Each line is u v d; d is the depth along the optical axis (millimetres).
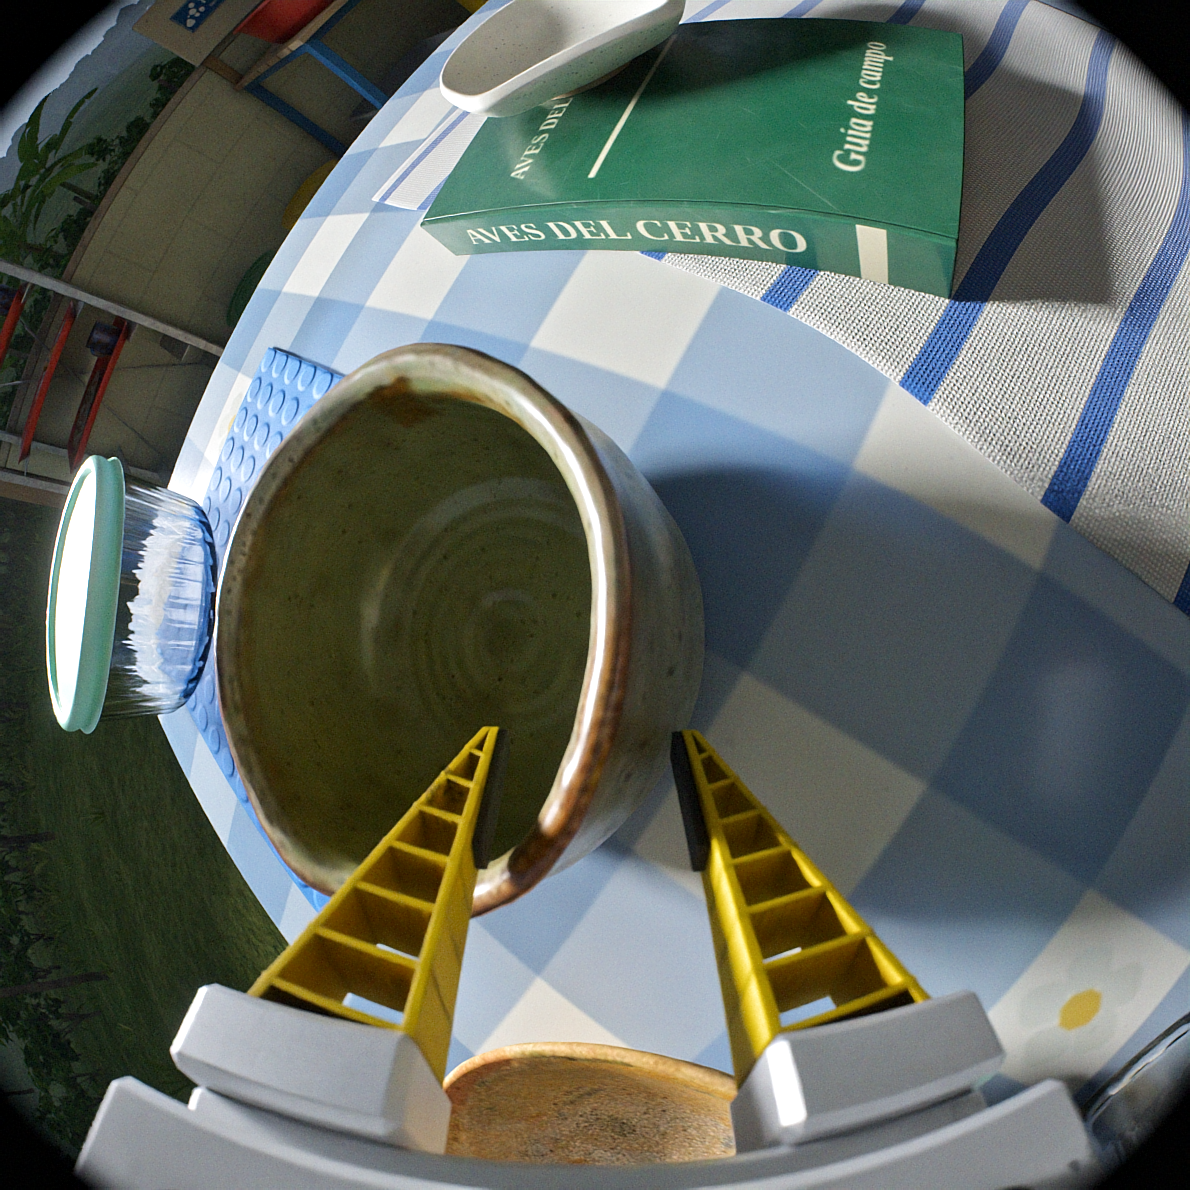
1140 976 75
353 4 693
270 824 113
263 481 126
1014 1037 91
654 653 94
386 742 165
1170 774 84
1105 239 96
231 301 1322
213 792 262
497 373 95
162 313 1217
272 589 141
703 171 133
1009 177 111
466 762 97
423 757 165
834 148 114
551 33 159
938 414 124
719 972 65
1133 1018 72
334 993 56
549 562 158
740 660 144
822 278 140
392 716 170
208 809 265
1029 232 109
